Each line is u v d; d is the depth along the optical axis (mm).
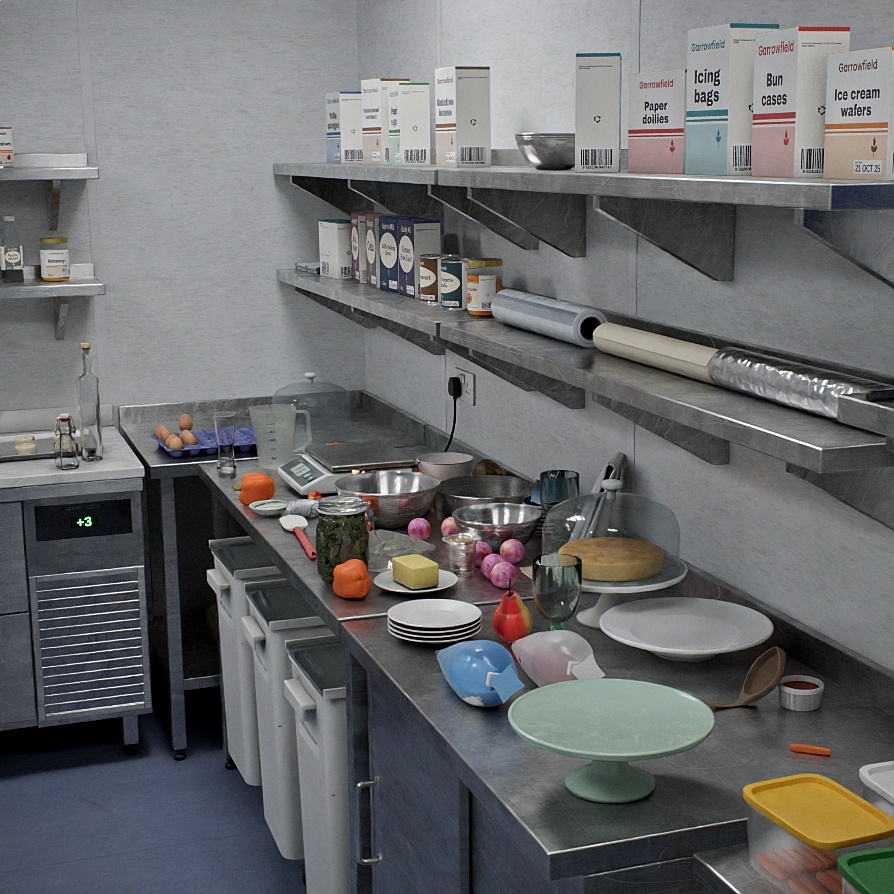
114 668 4343
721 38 2328
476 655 2493
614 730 2017
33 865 3804
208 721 4744
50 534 4208
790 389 2206
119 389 4850
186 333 4887
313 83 4874
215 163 4818
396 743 2701
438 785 2479
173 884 3697
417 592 2944
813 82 2136
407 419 4609
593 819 1983
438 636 2644
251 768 3994
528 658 2427
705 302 2835
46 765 4420
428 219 3964
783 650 2617
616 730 2017
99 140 4688
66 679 4303
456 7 3993
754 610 2679
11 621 4198
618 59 2689
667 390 2430
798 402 2194
